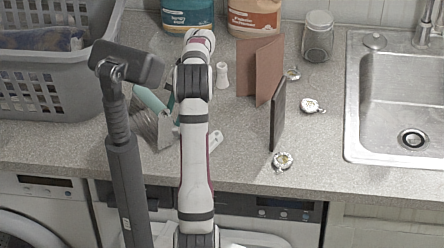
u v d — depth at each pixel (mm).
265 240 1901
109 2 1937
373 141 2041
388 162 1759
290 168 1754
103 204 1931
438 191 1703
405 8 2066
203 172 1318
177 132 1772
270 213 1863
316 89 1940
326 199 1729
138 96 1756
